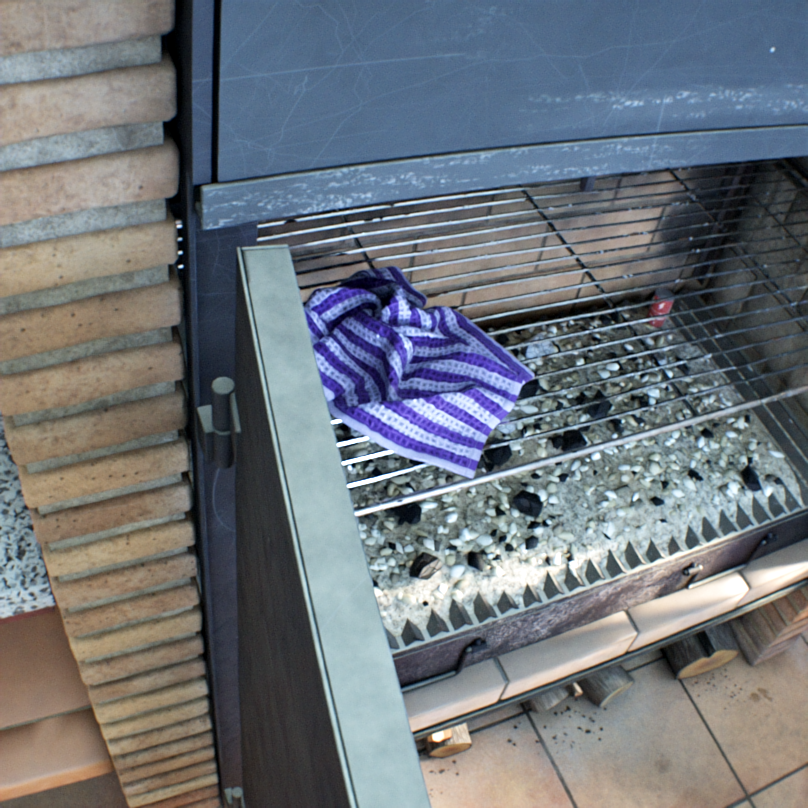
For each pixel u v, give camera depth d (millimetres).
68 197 427
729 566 1397
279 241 1210
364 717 305
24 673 1095
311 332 908
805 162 1384
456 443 884
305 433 381
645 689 1743
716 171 1447
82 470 575
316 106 425
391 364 887
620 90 490
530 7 427
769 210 1491
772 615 1705
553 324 1490
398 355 892
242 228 498
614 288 1575
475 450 879
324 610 329
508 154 495
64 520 603
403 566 1162
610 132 511
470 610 1168
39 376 504
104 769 1053
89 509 609
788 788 1629
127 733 886
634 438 926
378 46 413
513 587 1185
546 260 1089
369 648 322
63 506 602
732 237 1190
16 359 495
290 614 378
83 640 731
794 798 1616
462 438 888
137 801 1033
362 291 936
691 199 1479
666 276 1609
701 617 1395
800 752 1683
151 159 430
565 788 1593
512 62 448
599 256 1494
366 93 430
